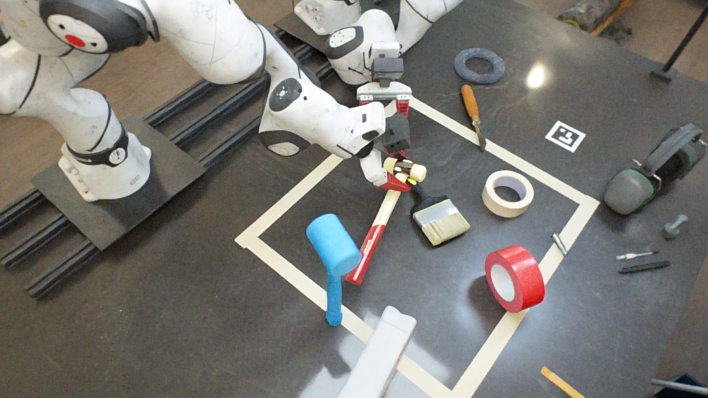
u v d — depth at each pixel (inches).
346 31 45.86
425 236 42.92
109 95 96.31
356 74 48.23
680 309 39.38
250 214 43.89
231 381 35.36
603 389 35.58
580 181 46.91
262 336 37.36
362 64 47.68
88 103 36.42
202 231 42.74
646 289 40.36
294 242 42.28
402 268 41.02
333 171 46.99
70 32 22.42
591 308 39.27
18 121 91.70
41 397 34.45
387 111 51.94
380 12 46.21
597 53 58.47
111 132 38.67
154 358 36.21
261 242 42.20
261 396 34.80
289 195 45.20
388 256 41.67
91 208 42.20
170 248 41.68
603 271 41.26
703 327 70.70
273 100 32.37
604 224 44.06
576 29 61.19
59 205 42.31
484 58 57.21
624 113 52.53
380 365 30.97
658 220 44.44
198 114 51.10
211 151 46.62
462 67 55.80
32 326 37.44
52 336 37.02
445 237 41.60
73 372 35.50
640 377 36.14
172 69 101.23
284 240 42.38
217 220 43.44
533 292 35.59
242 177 46.33
